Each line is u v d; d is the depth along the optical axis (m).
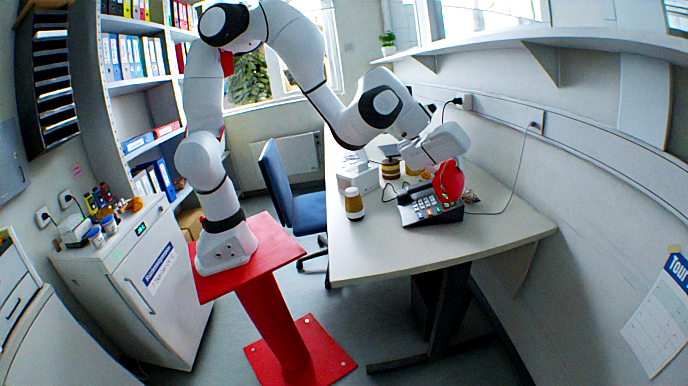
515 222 0.707
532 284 0.776
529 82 0.667
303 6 2.094
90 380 0.385
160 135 1.435
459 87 1.175
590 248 0.488
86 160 0.975
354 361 1.051
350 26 2.253
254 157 2.679
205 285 0.607
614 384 0.252
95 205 0.854
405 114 0.547
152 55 1.289
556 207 0.643
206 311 1.242
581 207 0.527
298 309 1.397
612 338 0.334
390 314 1.290
